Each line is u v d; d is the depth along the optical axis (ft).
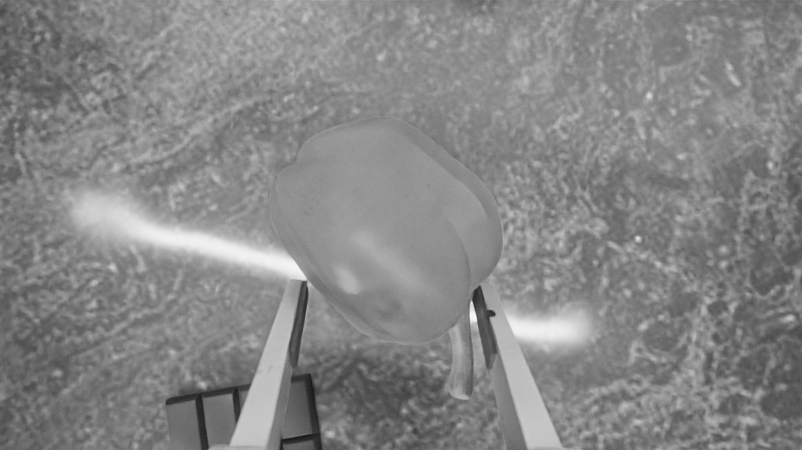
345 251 0.458
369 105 0.713
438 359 0.692
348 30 0.720
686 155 0.718
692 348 0.700
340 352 0.690
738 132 0.722
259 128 0.708
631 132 0.719
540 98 0.719
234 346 0.687
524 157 0.713
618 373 0.696
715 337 0.702
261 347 0.688
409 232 0.462
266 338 0.689
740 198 0.715
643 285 0.704
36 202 0.695
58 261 0.690
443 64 0.720
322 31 0.719
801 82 0.728
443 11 0.725
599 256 0.706
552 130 0.716
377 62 0.718
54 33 0.711
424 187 0.485
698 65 0.727
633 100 0.722
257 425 0.405
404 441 0.684
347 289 0.468
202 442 0.659
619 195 0.712
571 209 0.709
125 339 0.685
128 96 0.707
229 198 0.701
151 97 0.708
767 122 0.723
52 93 0.705
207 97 0.709
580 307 0.701
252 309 0.691
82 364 0.682
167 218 0.697
